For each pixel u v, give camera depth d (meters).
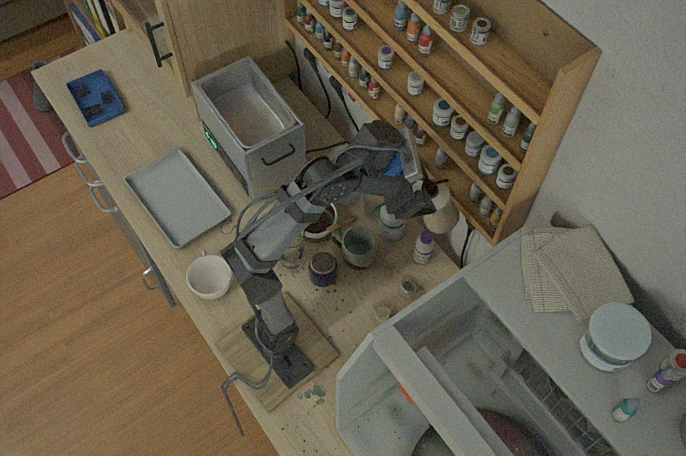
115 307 2.620
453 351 1.624
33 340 2.552
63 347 2.539
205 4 1.683
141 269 2.702
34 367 2.501
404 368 1.146
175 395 2.453
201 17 1.705
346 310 1.686
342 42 1.552
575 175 1.234
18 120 3.058
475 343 1.634
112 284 2.668
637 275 1.231
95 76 2.051
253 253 1.200
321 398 1.577
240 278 1.227
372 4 1.427
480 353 1.622
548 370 1.148
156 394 2.454
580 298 1.200
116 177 1.877
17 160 2.950
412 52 1.360
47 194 2.872
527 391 1.541
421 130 1.522
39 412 2.420
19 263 2.711
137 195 1.842
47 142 2.999
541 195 1.351
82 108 1.993
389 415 1.547
